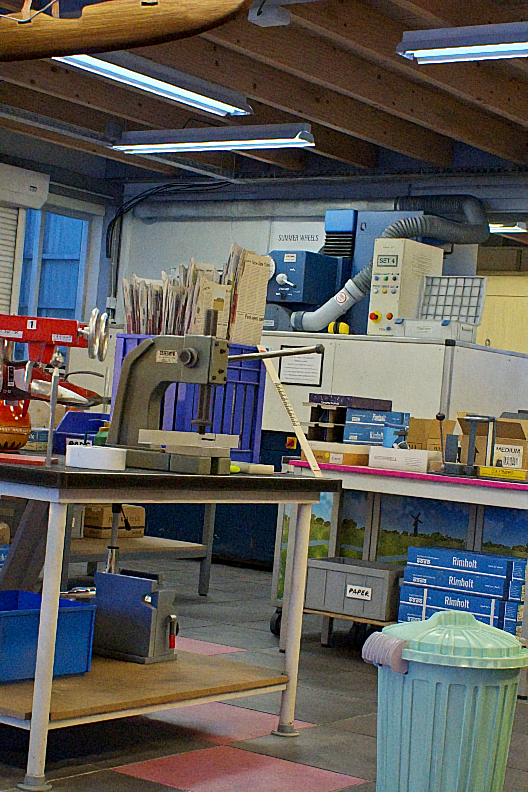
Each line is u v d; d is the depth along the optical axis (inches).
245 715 192.59
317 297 380.35
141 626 182.94
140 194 472.62
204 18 203.80
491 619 226.65
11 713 149.45
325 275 382.62
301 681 220.71
